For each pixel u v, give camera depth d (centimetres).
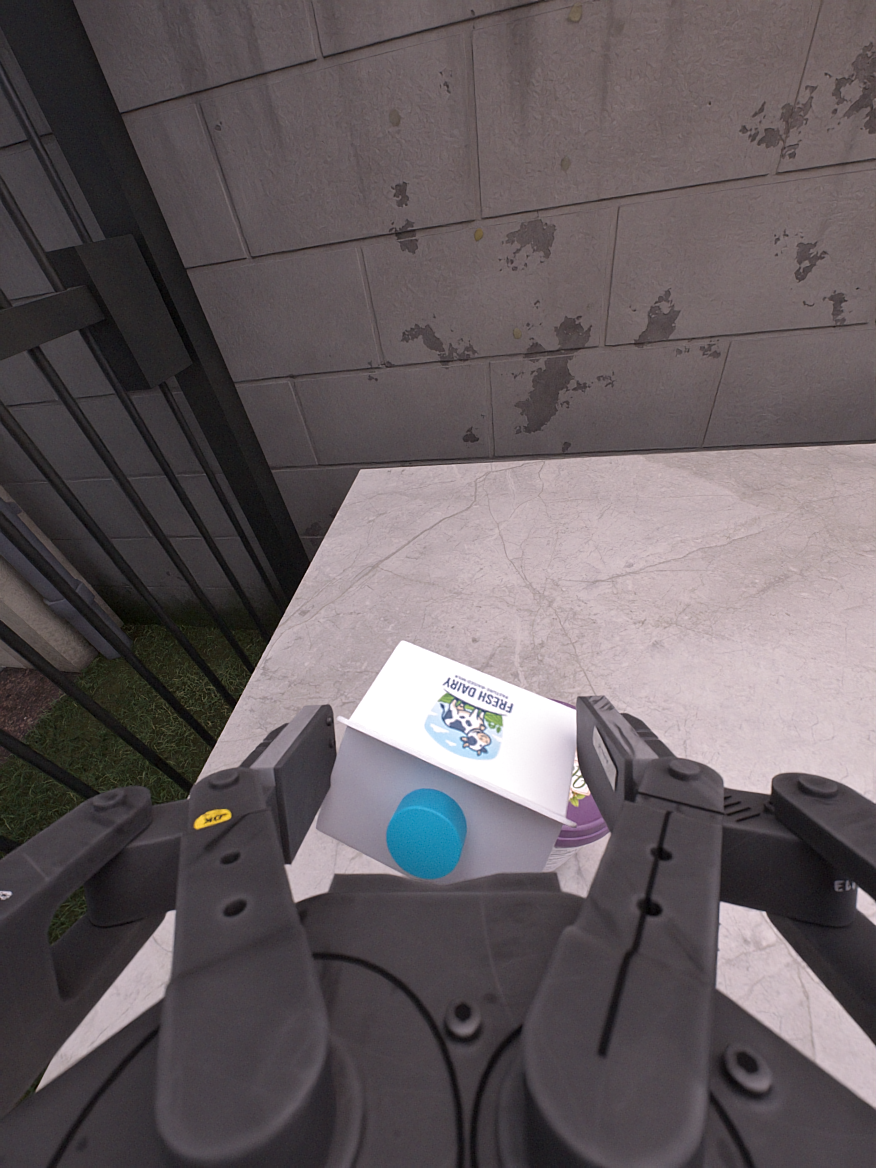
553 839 11.0
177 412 93.4
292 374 101.8
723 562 62.2
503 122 68.5
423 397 100.3
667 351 86.0
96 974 6.8
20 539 64.8
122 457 126.8
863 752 41.8
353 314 91.0
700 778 7.7
